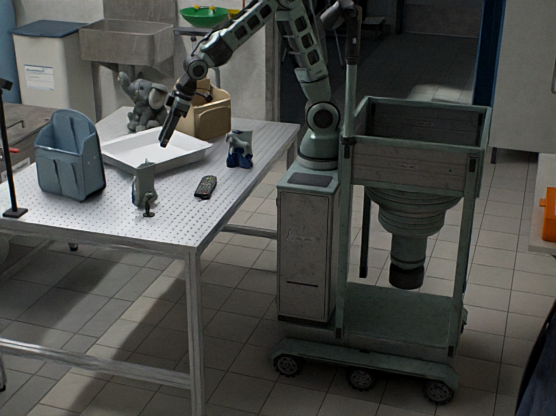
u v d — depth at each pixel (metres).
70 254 3.973
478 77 5.622
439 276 3.810
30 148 3.494
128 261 3.909
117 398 2.958
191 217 2.652
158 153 3.156
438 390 2.912
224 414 2.883
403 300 3.186
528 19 4.710
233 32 2.599
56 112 2.773
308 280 2.923
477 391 3.019
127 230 2.559
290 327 3.047
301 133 5.629
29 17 5.343
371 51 7.816
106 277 3.766
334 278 2.990
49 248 4.023
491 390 3.026
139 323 3.414
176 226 2.589
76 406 2.914
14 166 3.402
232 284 3.720
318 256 2.872
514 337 3.351
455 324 2.774
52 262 3.892
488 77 5.689
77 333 3.343
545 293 3.679
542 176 2.533
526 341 3.325
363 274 3.332
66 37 4.931
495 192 4.725
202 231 2.559
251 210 4.459
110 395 2.973
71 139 2.790
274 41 4.913
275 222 4.324
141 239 2.510
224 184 2.906
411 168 2.609
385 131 3.058
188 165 3.070
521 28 4.742
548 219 2.092
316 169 2.929
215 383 3.046
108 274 3.792
